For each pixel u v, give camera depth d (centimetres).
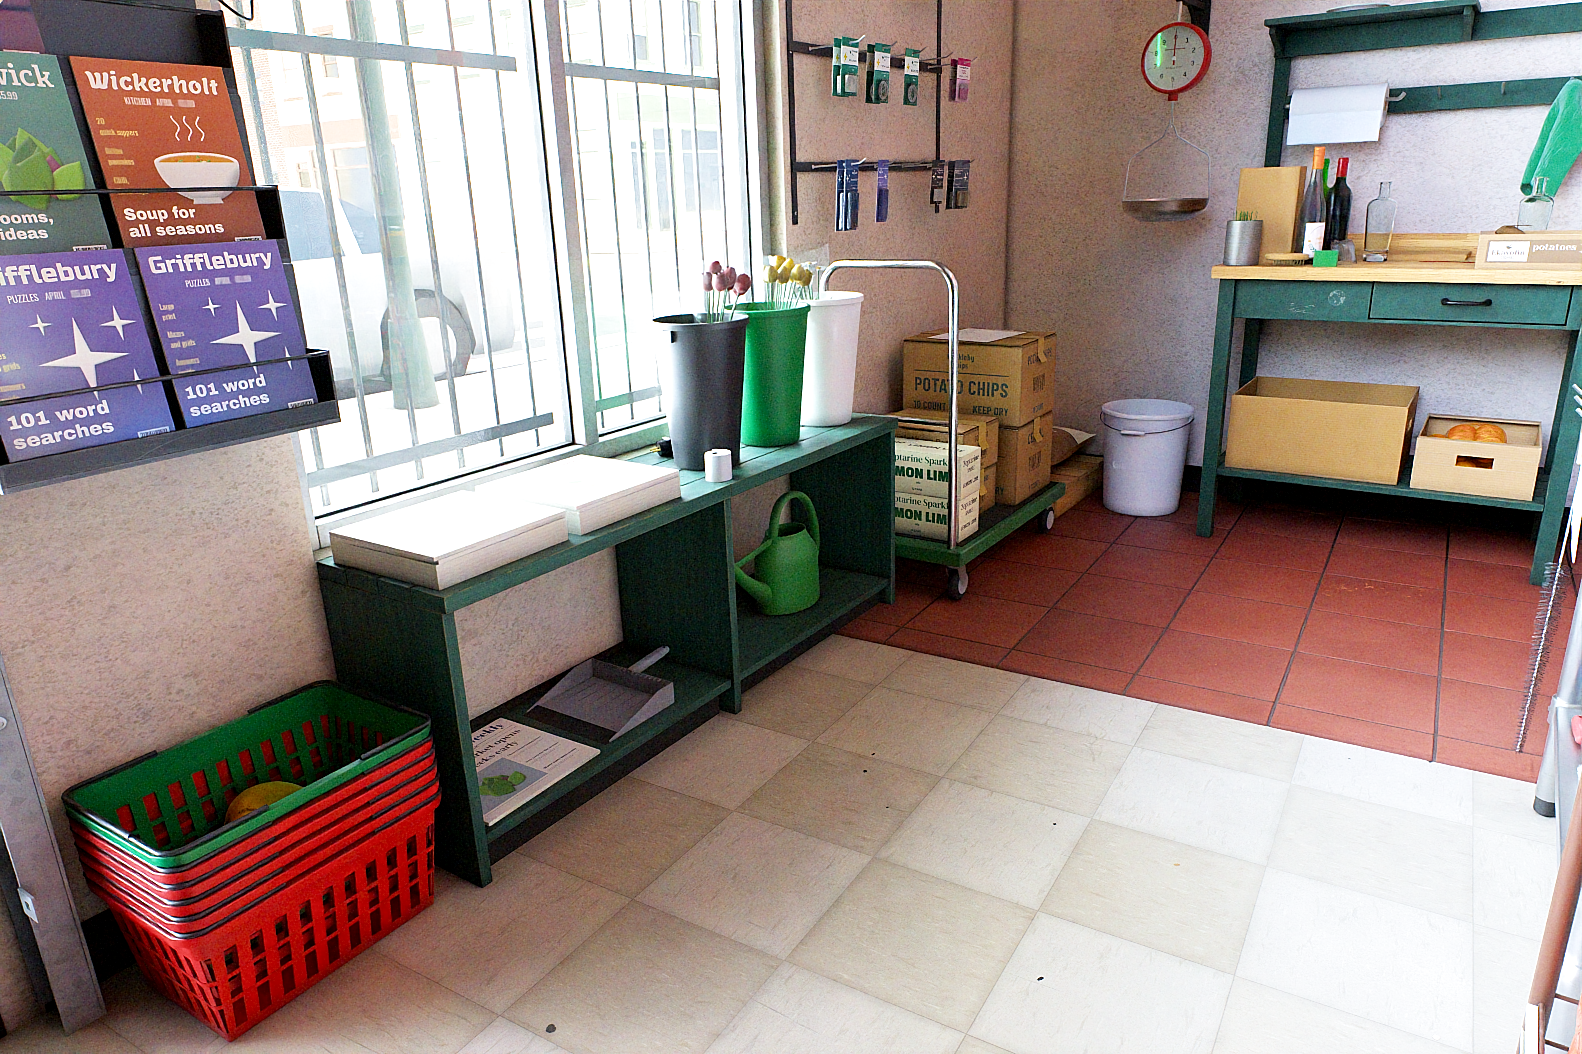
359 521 196.1
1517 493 296.1
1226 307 322.5
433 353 717.7
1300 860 183.5
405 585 171.0
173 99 146.2
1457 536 338.6
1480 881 176.6
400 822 165.7
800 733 231.8
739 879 183.4
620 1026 151.9
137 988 162.4
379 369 691.6
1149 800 202.7
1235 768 212.6
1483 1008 150.0
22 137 131.6
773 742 228.4
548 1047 148.6
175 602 165.3
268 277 154.9
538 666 233.4
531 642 230.5
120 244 144.1
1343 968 158.4
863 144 312.4
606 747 210.7
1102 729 229.3
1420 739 219.2
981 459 315.2
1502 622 273.9
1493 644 261.5
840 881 182.0
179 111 146.8
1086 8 370.0
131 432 139.9
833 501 299.5
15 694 148.7
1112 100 373.7
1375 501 361.8
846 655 269.6
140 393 140.8
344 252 658.6
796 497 277.3
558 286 233.0
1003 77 384.7
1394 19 314.8
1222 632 273.5
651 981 160.4
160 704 165.8
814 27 283.1
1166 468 362.2
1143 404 383.0
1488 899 172.2
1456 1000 151.6
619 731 214.5
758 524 296.7
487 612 218.8
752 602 282.2
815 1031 149.8
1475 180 321.8
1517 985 154.0
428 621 169.5
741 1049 147.1
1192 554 330.7
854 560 301.2
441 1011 155.8
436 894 182.1
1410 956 160.3
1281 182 315.2
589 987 159.6
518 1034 151.1
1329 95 322.2
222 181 151.7
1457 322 291.3
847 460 292.9
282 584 179.9
